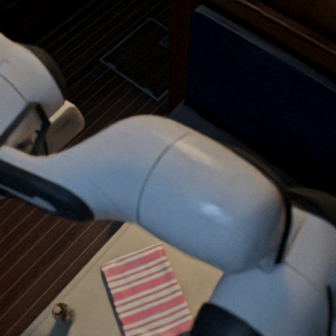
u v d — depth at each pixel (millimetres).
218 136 1532
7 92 471
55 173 388
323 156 1304
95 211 397
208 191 332
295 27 1073
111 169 370
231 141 1519
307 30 1069
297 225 378
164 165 350
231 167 345
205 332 354
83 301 1001
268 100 1292
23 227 1853
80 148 392
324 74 1108
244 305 352
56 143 710
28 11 2187
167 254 1058
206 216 329
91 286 1018
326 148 1267
